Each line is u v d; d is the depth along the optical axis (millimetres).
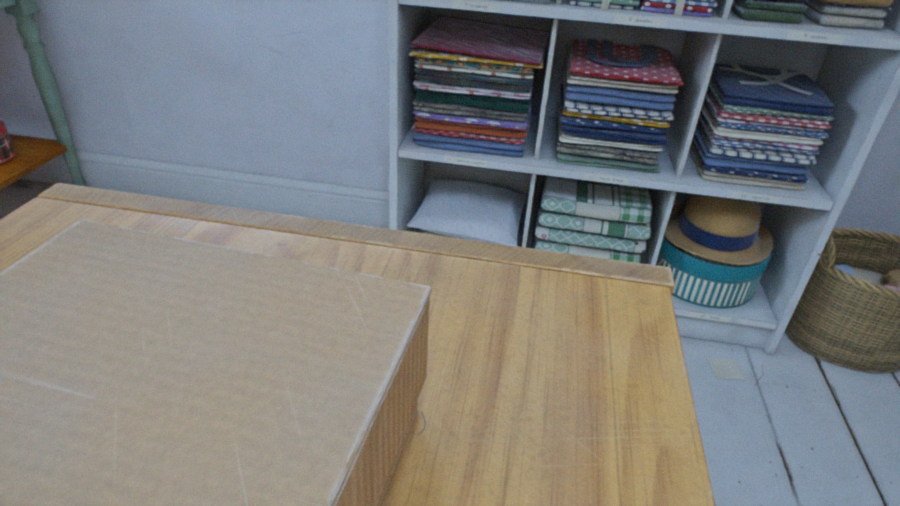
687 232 1503
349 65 1673
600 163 1363
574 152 1362
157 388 180
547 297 342
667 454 256
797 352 1542
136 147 1948
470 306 332
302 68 1702
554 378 290
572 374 293
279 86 1745
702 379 1444
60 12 1739
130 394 177
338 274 232
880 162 1565
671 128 1471
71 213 390
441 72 1318
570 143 1368
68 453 160
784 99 1241
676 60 1489
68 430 166
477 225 1527
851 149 1248
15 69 1868
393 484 237
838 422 1354
